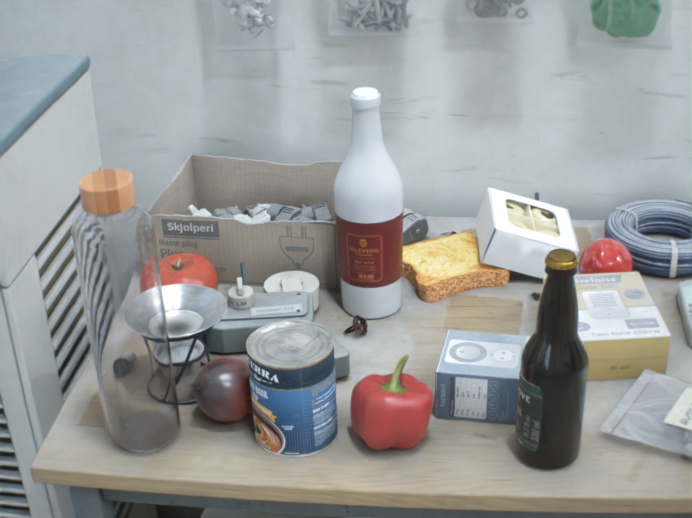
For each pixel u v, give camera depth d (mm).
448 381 1150
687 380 1211
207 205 1632
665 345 1202
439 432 1152
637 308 1251
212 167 1600
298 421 1104
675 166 1549
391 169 1289
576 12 1464
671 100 1503
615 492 1049
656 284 1407
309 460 1119
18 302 1286
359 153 1276
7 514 1437
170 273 1352
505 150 1572
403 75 1539
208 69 1570
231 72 1568
